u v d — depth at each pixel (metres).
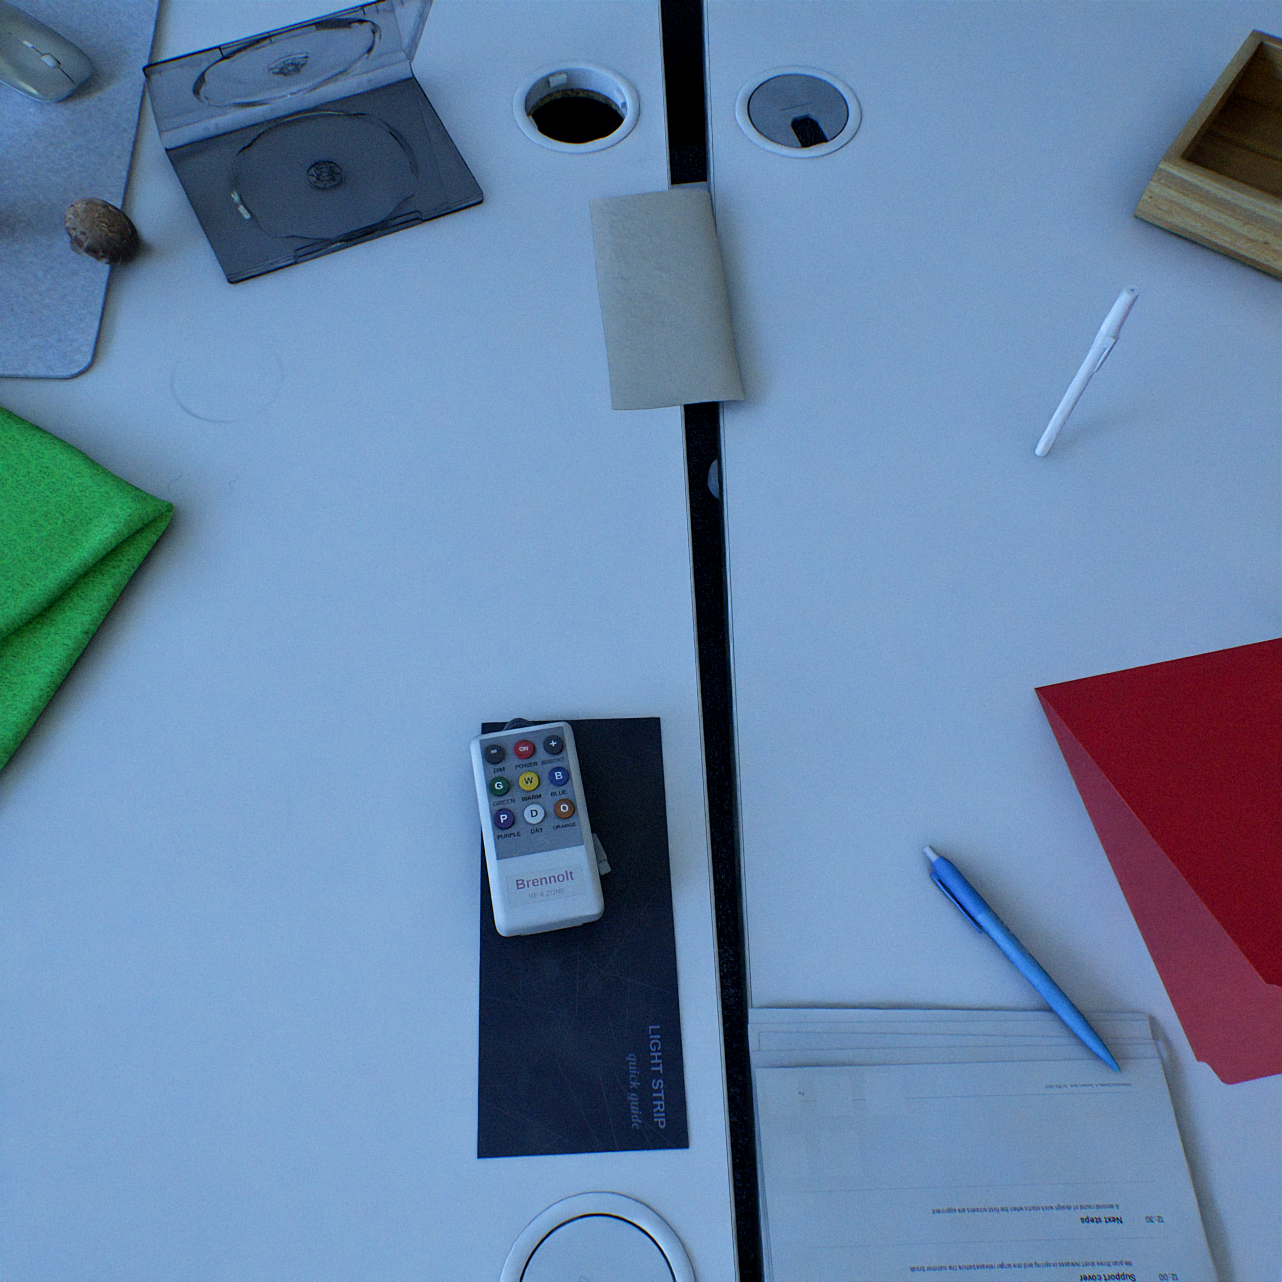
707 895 0.701
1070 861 0.724
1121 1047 0.675
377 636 0.768
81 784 0.722
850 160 0.962
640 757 0.736
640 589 0.787
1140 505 0.832
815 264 0.917
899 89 0.996
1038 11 1.036
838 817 0.732
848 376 0.874
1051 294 0.909
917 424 0.857
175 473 0.816
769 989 0.688
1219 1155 0.658
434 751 0.735
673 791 0.728
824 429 0.854
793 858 0.720
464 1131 0.645
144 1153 0.639
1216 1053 0.680
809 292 0.906
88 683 0.750
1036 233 0.934
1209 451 0.851
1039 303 0.905
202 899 0.695
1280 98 0.968
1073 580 0.806
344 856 0.707
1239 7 1.039
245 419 0.836
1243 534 0.823
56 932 0.685
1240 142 0.961
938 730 0.758
